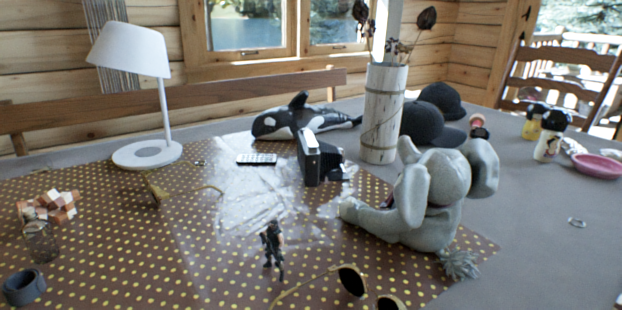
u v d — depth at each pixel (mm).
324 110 1087
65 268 512
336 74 1839
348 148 984
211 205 688
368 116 848
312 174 751
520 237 596
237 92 1538
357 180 797
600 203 704
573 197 728
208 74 1762
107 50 712
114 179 787
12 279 455
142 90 1312
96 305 449
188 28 1620
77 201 694
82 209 665
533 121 1040
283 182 782
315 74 1760
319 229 617
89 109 1224
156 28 1577
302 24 1976
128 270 512
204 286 484
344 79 1878
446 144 983
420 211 472
